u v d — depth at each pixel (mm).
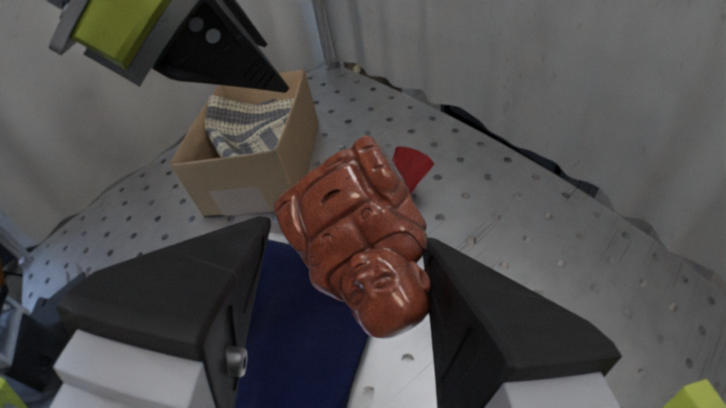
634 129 335
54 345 297
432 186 475
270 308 357
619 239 372
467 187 465
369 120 596
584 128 391
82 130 502
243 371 60
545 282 356
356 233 89
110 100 503
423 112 593
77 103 468
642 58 282
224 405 55
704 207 278
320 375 304
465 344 66
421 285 87
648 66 280
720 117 231
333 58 752
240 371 58
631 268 343
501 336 54
